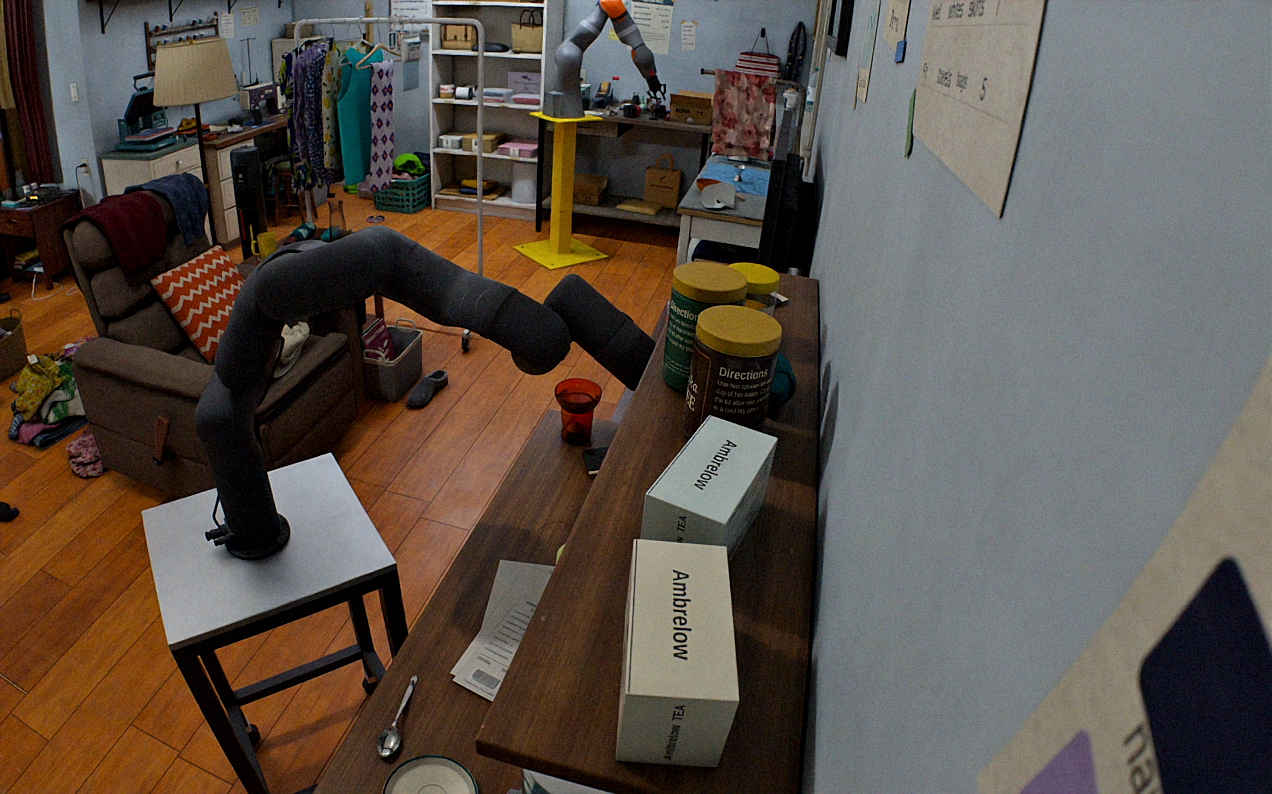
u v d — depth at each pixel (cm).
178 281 230.7
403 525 243.5
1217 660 9.1
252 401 110.1
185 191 237.1
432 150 521.3
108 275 212.4
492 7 491.6
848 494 52.8
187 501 127.6
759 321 71.2
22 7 328.7
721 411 70.9
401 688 92.2
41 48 351.4
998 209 26.5
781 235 149.7
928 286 38.2
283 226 501.0
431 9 467.8
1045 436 19.3
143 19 385.3
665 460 73.1
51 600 191.3
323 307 89.7
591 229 524.0
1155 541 12.3
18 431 258.7
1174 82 13.2
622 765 43.7
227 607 107.0
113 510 231.9
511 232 508.0
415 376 323.7
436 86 503.2
